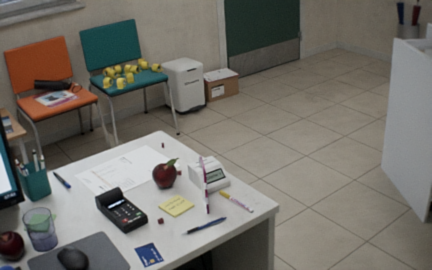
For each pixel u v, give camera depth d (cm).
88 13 327.9
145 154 166.3
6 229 130.7
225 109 376.1
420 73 220.6
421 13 407.5
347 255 215.8
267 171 288.9
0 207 121.9
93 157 167.1
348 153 301.1
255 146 318.3
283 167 291.9
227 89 395.0
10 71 293.5
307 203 256.0
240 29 415.8
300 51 472.3
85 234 127.5
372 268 205.9
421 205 231.7
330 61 465.4
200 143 327.8
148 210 136.3
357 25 473.8
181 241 122.8
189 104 372.0
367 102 370.8
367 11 457.3
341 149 306.4
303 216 245.9
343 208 249.0
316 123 343.2
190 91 368.1
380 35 454.3
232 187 144.4
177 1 368.9
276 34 444.3
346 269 207.2
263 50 440.8
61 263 116.3
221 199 139.0
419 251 212.2
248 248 152.7
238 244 157.3
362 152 300.8
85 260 113.0
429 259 206.4
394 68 249.7
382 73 427.7
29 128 329.4
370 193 259.2
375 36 459.7
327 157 298.6
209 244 122.2
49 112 277.9
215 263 177.0
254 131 338.4
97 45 326.3
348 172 280.8
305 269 209.9
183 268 170.0
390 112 261.3
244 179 282.6
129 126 359.8
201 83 371.9
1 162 117.9
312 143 316.6
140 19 354.8
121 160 163.5
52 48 307.5
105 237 125.3
